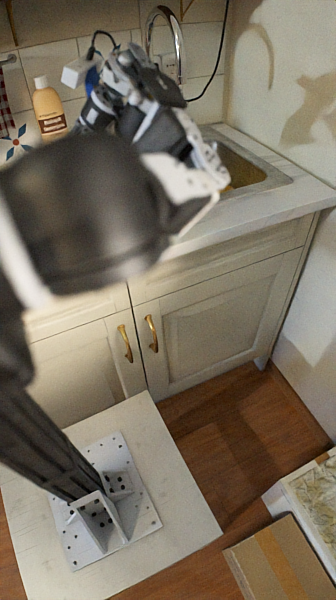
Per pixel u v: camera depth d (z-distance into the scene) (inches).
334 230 32.36
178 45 24.72
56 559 25.17
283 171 32.26
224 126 41.30
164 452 30.95
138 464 30.33
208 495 44.26
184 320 35.84
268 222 27.70
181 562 38.92
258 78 33.91
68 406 38.49
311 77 27.48
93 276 7.85
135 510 27.33
